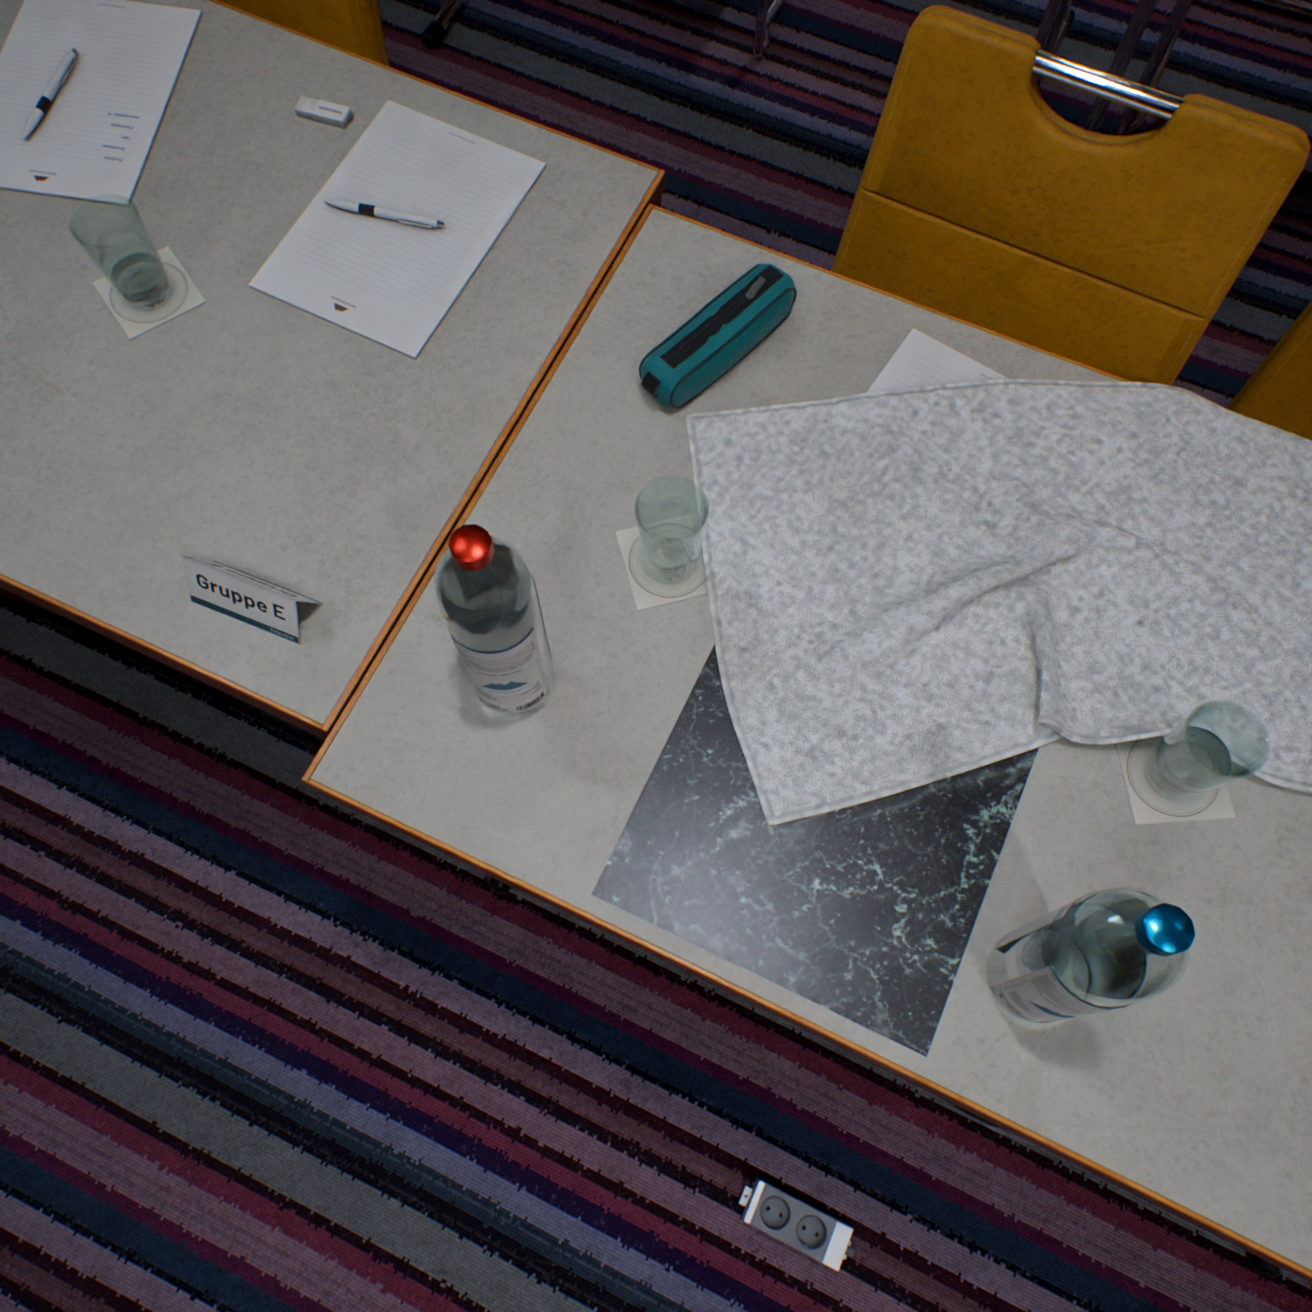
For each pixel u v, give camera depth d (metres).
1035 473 1.162
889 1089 1.652
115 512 1.159
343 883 1.761
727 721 1.076
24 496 1.165
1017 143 1.160
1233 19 2.414
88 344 1.233
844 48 2.393
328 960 1.719
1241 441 1.181
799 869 1.024
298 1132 1.633
